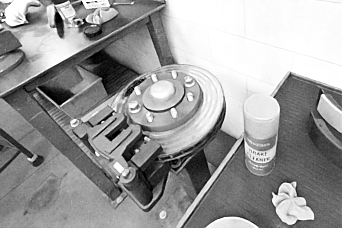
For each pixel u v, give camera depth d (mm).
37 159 1479
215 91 651
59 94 1671
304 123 585
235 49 979
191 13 1022
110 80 1746
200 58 1189
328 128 565
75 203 1281
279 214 424
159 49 1180
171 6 1084
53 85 1624
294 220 412
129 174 442
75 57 849
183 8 1037
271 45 842
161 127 553
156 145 505
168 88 601
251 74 1009
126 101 664
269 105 392
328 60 732
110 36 892
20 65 787
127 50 1761
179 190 1255
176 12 1087
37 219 1239
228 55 1032
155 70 762
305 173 489
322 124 538
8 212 1287
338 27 651
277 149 538
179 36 1192
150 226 1147
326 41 698
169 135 554
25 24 1067
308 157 515
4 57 772
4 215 1277
